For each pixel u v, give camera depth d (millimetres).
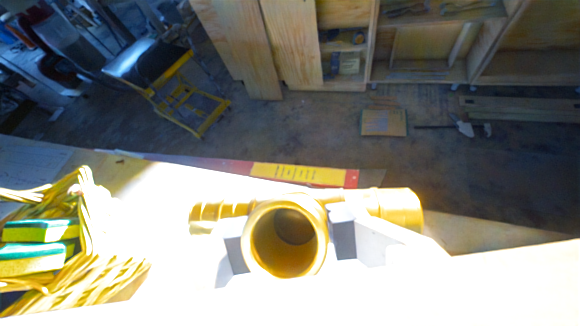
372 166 1443
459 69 1521
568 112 1307
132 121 2324
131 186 566
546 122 1326
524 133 1323
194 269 66
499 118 1393
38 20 2339
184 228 469
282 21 1395
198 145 1915
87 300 385
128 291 428
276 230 109
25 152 765
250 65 1748
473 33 1417
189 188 520
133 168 598
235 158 1746
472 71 1411
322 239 67
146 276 435
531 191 1164
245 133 1857
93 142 2296
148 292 56
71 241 329
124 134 2242
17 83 3534
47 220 321
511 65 1378
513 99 1437
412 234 62
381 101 1687
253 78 1846
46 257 266
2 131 2262
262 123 1870
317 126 1716
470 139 1382
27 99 2453
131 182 574
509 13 1093
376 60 1760
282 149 1683
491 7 1161
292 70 1733
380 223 70
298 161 1595
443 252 53
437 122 1494
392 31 1539
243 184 490
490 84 1422
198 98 2258
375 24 1295
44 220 323
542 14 1236
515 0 1058
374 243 69
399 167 1397
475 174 1271
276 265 76
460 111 1495
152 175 569
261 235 84
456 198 1231
